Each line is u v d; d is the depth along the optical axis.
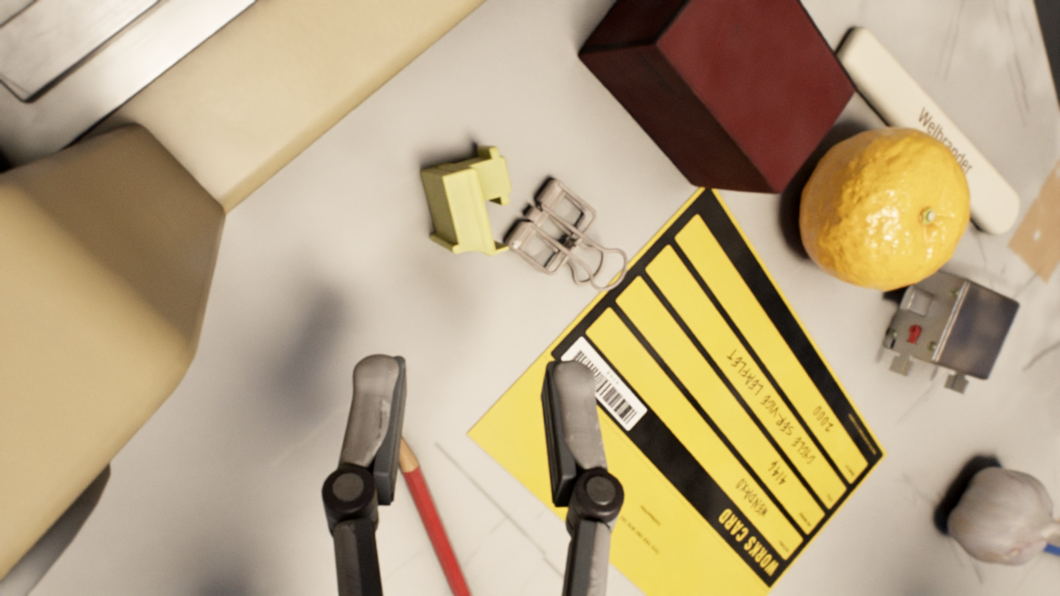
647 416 0.316
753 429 0.346
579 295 0.286
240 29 0.176
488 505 0.294
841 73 0.247
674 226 0.296
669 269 0.301
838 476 0.382
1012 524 0.397
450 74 0.242
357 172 0.238
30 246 0.079
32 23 0.150
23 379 0.076
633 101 0.261
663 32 0.216
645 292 0.298
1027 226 0.395
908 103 0.322
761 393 0.342
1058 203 0.401
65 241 0.083
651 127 0.270
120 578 0.239
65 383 0.079
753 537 0.366
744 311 0.324
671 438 0.325
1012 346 0.418
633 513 0.327
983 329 0.354
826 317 0.348
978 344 0.356
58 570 0.230
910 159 0.276
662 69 0.226
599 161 0.274
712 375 0.326
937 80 0.338
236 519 0.251
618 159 0.278
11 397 0.075
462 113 0.247
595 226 0.281
